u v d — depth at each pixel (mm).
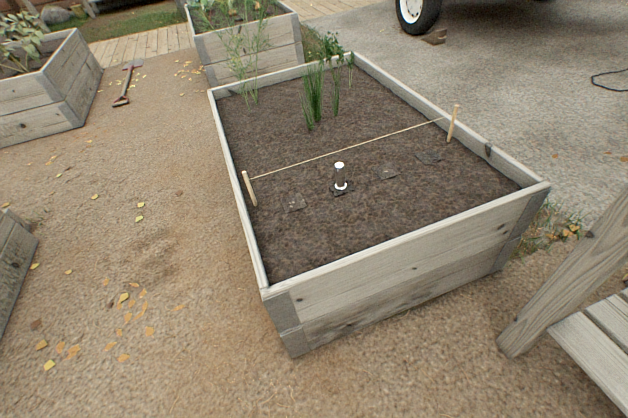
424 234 732
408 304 999
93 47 3823
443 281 973
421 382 874
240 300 1124
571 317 725
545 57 2201
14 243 1324
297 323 803
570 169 1394
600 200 1252
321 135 1172
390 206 873
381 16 3337
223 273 1216
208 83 2589
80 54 2685
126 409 914
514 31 2606
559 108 1739
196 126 2087
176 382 951
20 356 1071
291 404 874
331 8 3803
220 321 1076
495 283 1056
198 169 1732
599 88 1835
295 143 1154
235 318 1077
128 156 1918
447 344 937
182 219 1461
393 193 908
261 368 951
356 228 830
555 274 639
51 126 2217
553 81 1954
